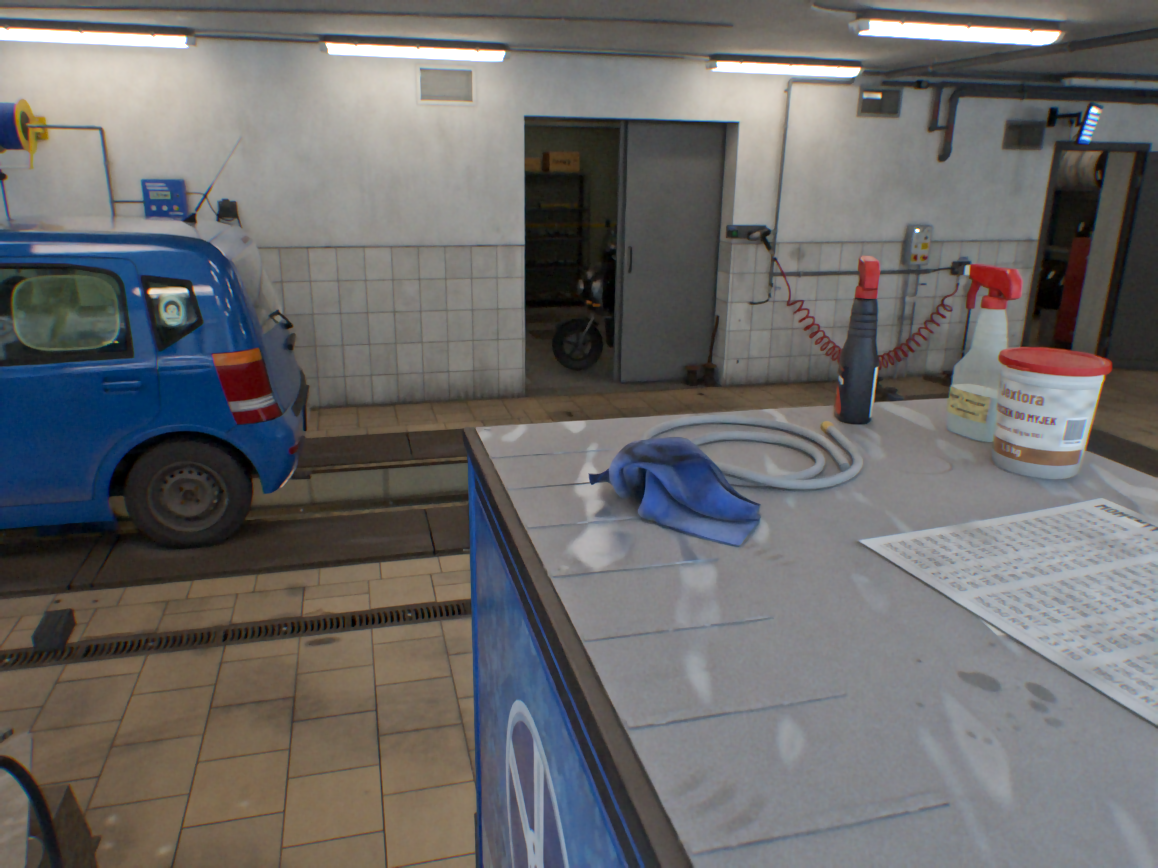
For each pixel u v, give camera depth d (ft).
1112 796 1.936
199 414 13.209
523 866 3.699
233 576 13.053
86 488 13.094
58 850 4.378
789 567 3.016
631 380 24.810
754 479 3.695
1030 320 26.641
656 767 2.007
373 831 8.139
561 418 21.353
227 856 7.824
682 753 2.056
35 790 4.212
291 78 19.560
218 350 13.125
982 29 15.019
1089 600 2.803
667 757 2.041
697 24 16.024
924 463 4.097
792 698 2.263
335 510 17.904
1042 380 3.775
